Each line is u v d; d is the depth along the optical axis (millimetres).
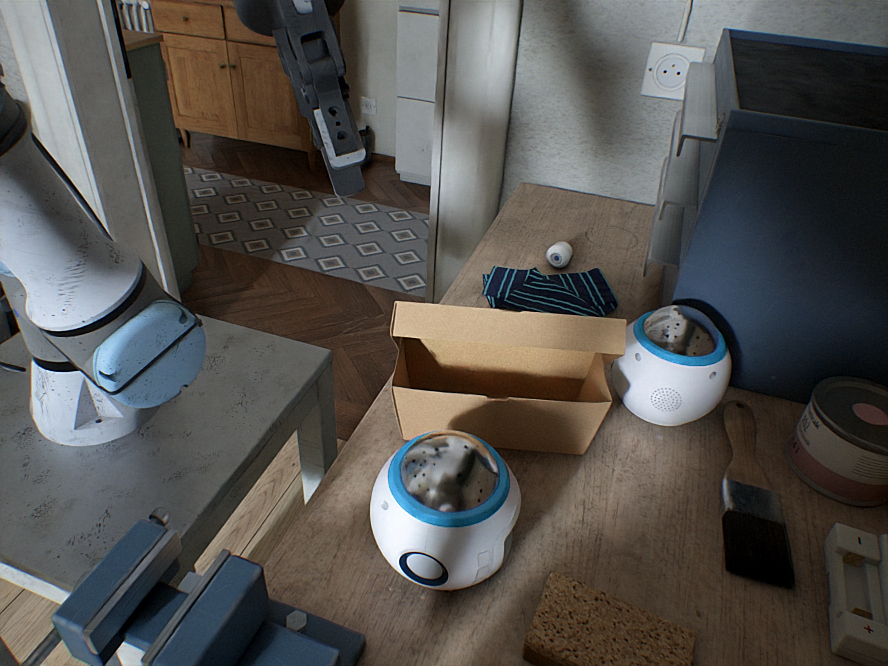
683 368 601
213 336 783
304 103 433
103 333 467
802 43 890
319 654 411
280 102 3194
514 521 465
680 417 625
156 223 1808
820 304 630
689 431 654
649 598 497
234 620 382
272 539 1538
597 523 554
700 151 784
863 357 644
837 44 876
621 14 1000
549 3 1028
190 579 1095
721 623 483
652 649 434
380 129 3503
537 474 597
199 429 653
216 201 3056
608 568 518
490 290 852
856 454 555
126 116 1614
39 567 517
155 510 475
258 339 782
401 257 2690
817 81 716
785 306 644
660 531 550
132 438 638
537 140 1157
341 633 449
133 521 558
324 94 369
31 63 1445
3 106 369
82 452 620
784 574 503
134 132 1649
